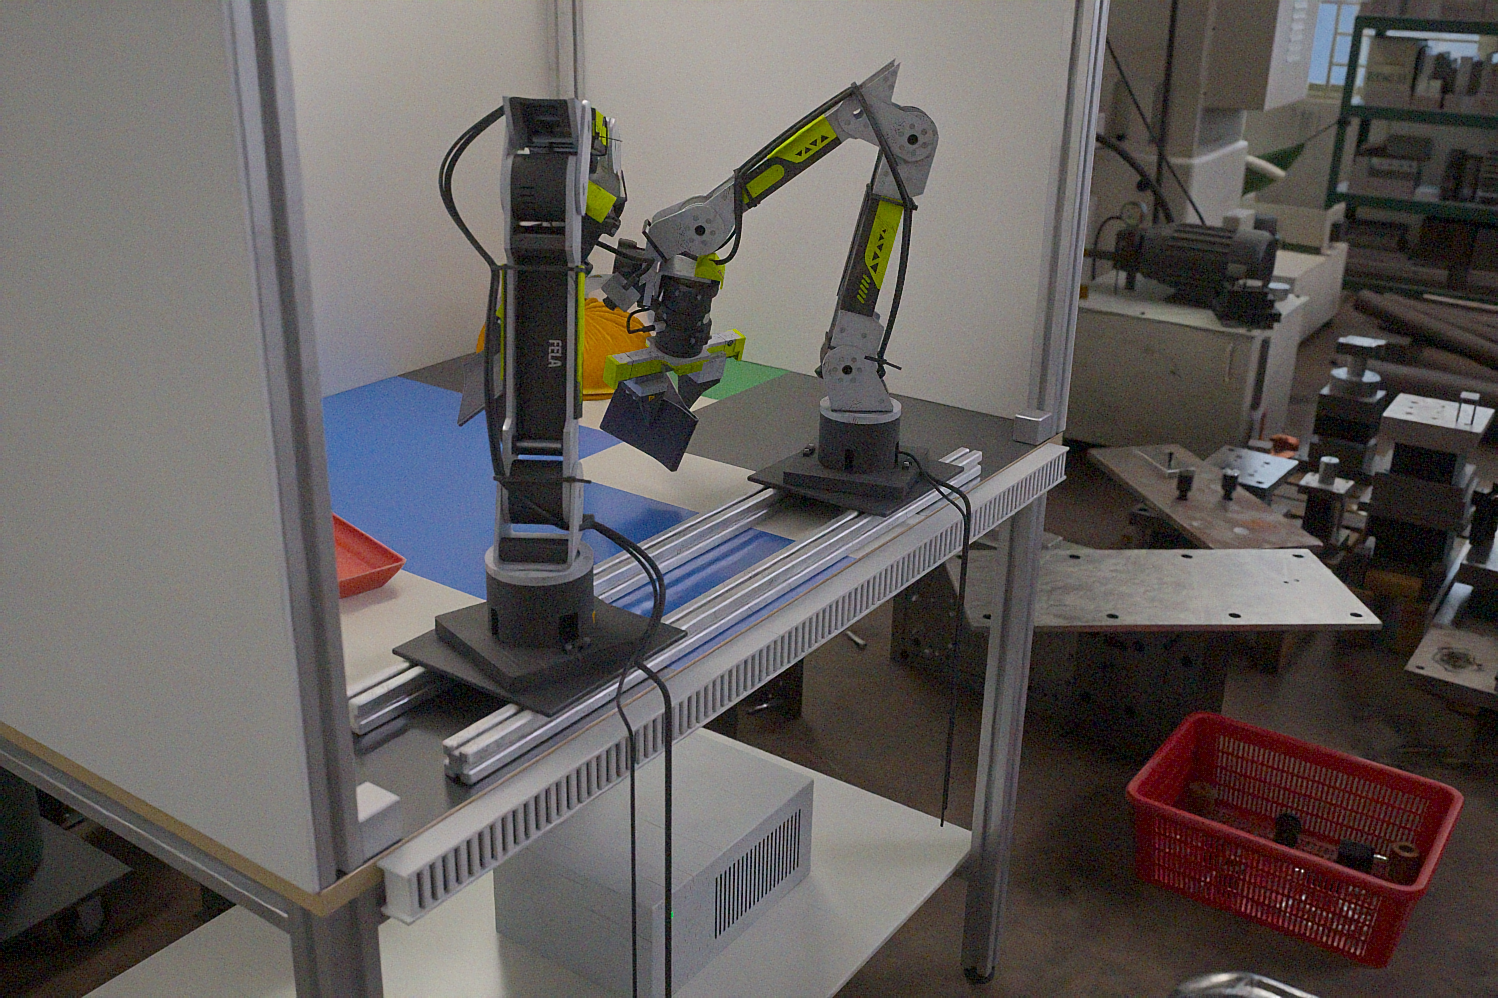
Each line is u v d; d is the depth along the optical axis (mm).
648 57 2230
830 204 2121
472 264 2260
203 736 1059
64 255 982
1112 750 2972
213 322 907
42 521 1104
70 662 1143
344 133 2006
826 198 2121
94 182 937
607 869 1908
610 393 2100
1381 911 2322
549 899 1948
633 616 1374
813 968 1984
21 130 968
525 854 1950
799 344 2223
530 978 1954
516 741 1209
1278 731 3055
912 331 2103
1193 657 2802
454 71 2142
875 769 2887
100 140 921
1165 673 2853
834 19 2031
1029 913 2479
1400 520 3385
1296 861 2359
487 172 2242
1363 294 5692
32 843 2315
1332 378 4054
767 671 1435
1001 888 2266
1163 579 2881
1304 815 2769
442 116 2143
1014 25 1885
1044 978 2328
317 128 1967
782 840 2082
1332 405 4051
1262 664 3289
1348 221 6703
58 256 987
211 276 895
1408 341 5492
